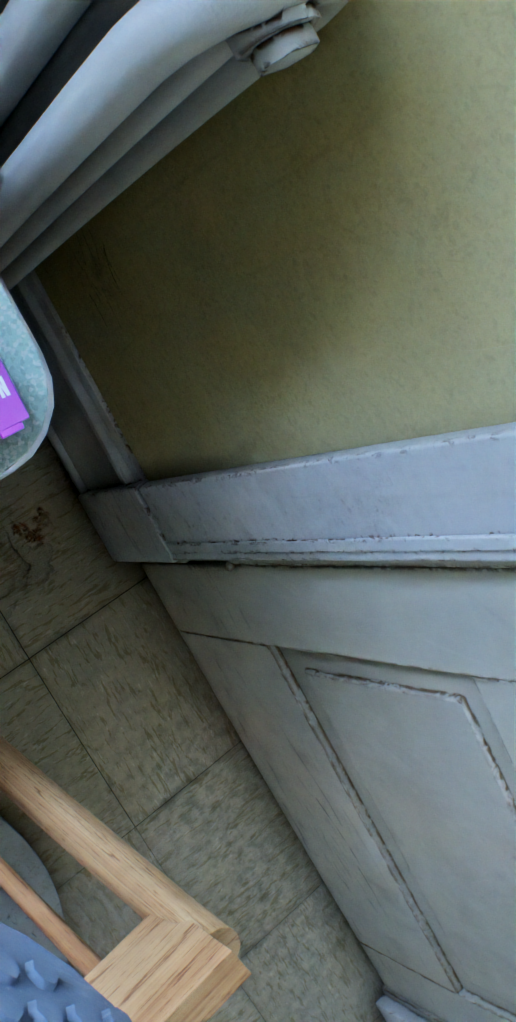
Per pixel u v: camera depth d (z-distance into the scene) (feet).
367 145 1.974
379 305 2.220
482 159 1.763
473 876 3.497
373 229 2.099
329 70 1.936
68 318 3.592
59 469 4.290
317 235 2.257
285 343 2.596
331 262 2.271
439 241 1.966
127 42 1.404
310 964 4.828
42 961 0.224
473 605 2.577
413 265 2.063
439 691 3.032
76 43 1.862
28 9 1.551
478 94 1.686
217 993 1.350
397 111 1.859
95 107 1.573
